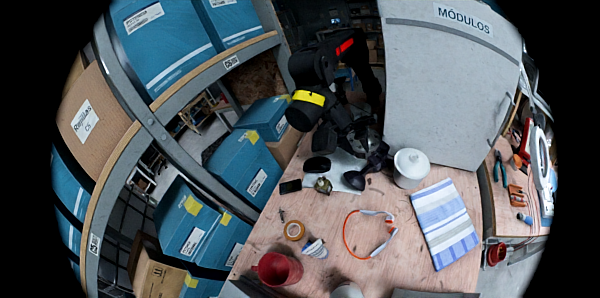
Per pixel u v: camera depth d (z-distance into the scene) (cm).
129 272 17.9
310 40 495.4
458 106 22.4
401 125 36.0
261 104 64.7
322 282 31.2
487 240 18.7
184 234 29.7
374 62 272.6
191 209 30.9
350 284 22.7
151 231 84.7
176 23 15.2
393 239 32.4
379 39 365.3
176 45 18.3
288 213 46.2
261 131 57.5
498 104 13.3
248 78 69.2
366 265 30.8
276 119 56.6
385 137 41.9
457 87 19.5
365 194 42.6
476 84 15.4
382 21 18.3
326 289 29.8
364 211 37.8
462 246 21.5
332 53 25.2
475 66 12.9
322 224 41.1
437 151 35.3
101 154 10.4
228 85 77.5
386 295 24.4
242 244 47.9
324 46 22.1
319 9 368.6
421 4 10.9
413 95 27.9
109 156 12.4
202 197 41.4
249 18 31.2
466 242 21.4
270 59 56.1
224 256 40.7
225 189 38.7
